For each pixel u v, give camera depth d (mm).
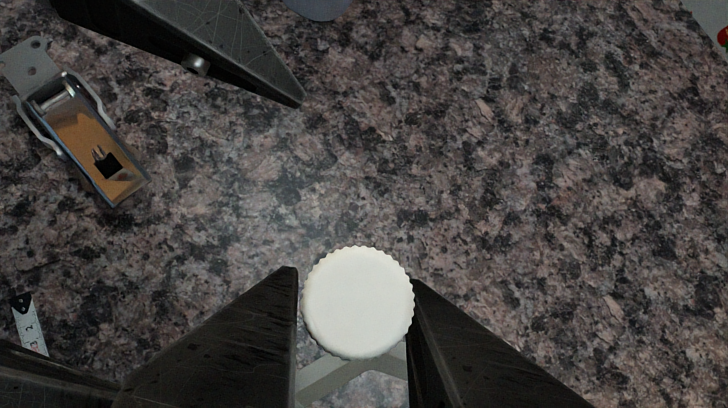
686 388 393
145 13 112
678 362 398
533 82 454
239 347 98
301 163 407
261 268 381
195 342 98
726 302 417
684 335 405
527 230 414
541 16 475
